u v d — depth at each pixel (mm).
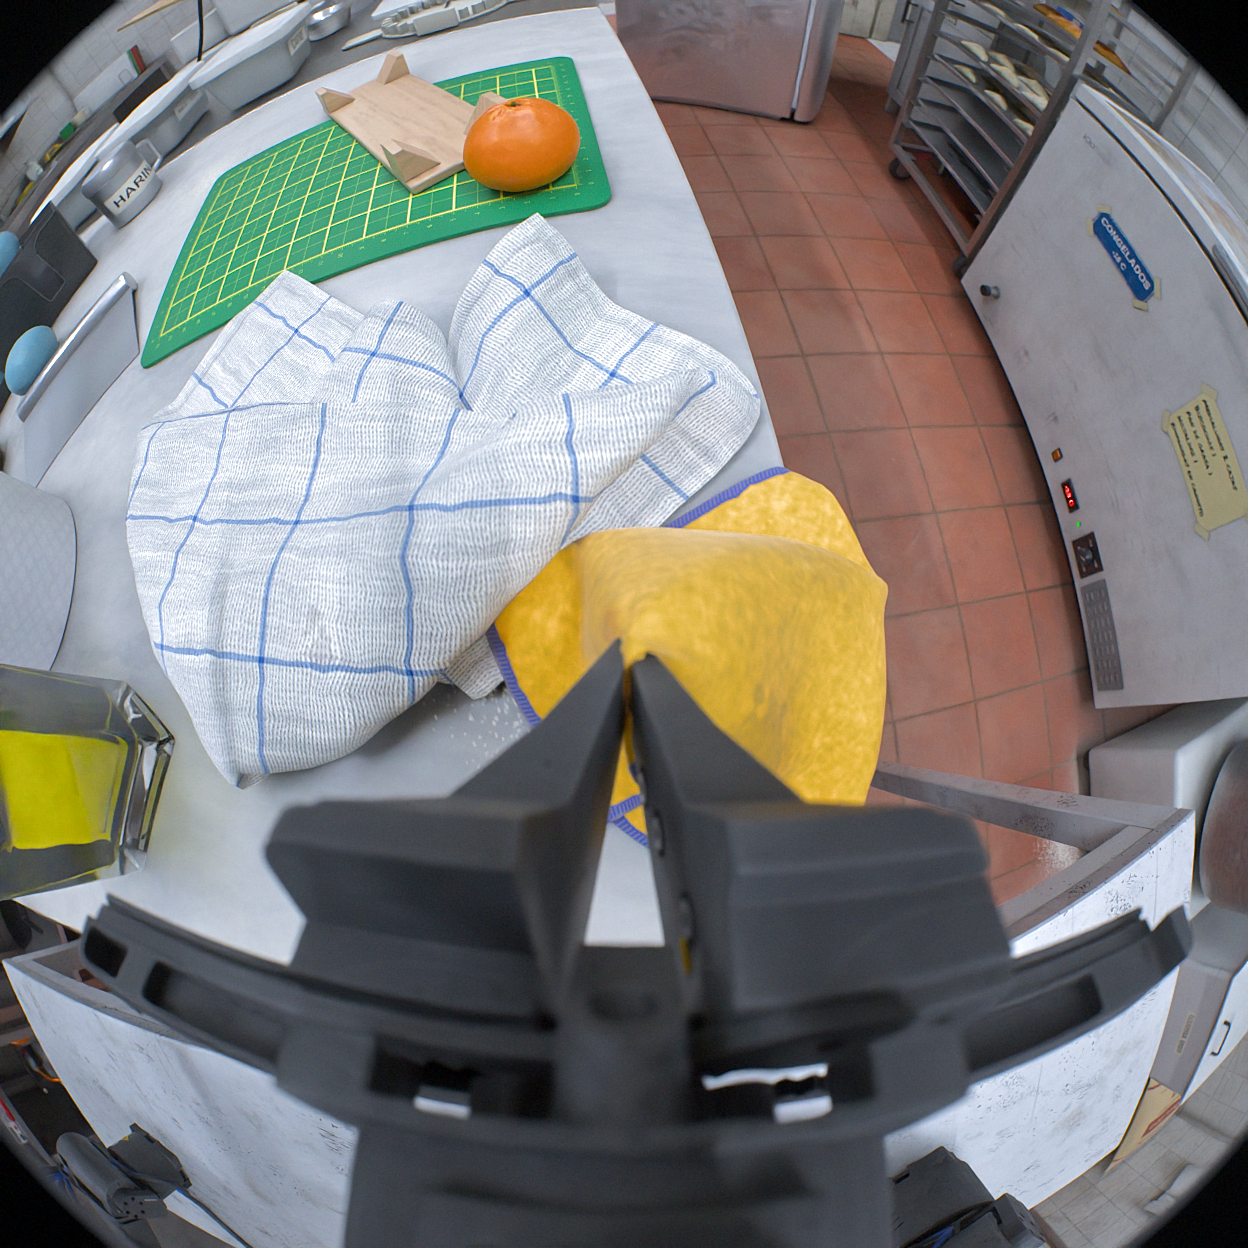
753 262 1203
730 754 83
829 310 1177
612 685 104
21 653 183
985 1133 168
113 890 195
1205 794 638
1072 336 798
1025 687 1040
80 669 213
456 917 52
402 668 174
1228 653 541
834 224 1221
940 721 1041
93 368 239
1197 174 307
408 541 167
